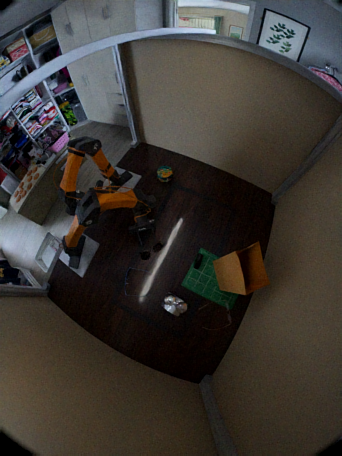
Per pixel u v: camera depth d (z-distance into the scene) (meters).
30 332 0.331
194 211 0.887
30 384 0.126
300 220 0.567
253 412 0.187
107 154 2.140
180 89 0.594
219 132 0.744
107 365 0.452
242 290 0.464
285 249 0.612
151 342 0.637
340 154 0.342
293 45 0.553
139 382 0.427
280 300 0.478
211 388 0.471
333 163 0.388
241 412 0.220
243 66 0.374
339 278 0.248
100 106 2.003
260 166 0.805
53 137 1.444
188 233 0.842
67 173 0.529
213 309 0.702
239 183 0.961
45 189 1.593
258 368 0.342
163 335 0.653
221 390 0.404
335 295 0.236
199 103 0.632
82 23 0.558
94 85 1.595
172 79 0.553
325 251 0.348
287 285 0.483
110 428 0.132
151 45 0.397
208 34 0.278
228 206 0.901
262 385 0.263
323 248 0.363
